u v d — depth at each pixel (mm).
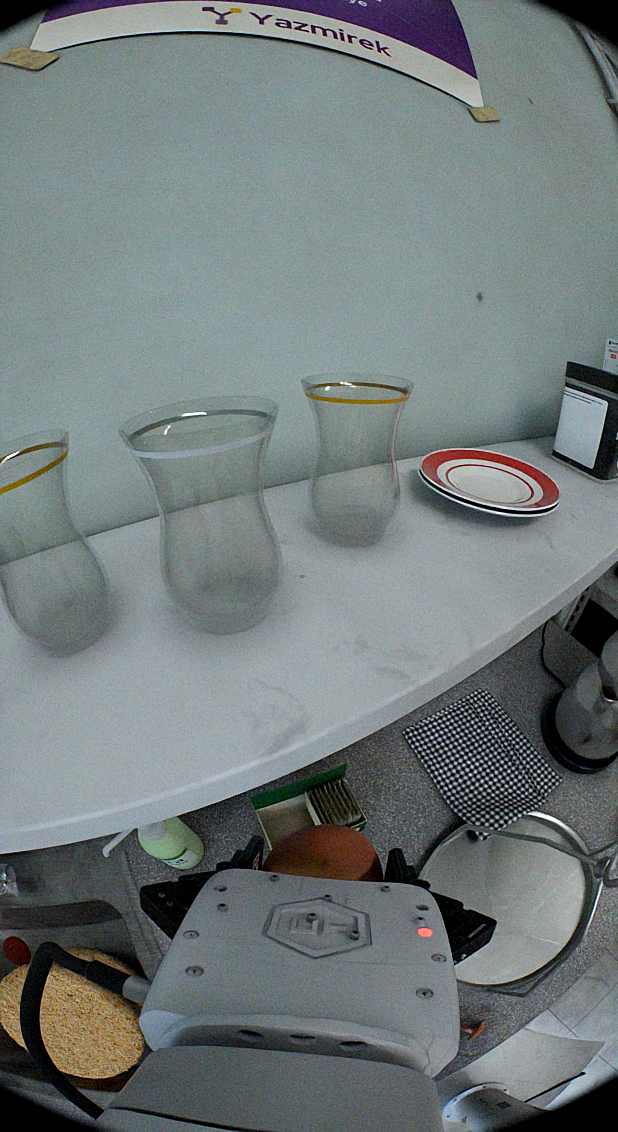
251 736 123
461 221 228
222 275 194
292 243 198
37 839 88
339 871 158
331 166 169
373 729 141
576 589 192
